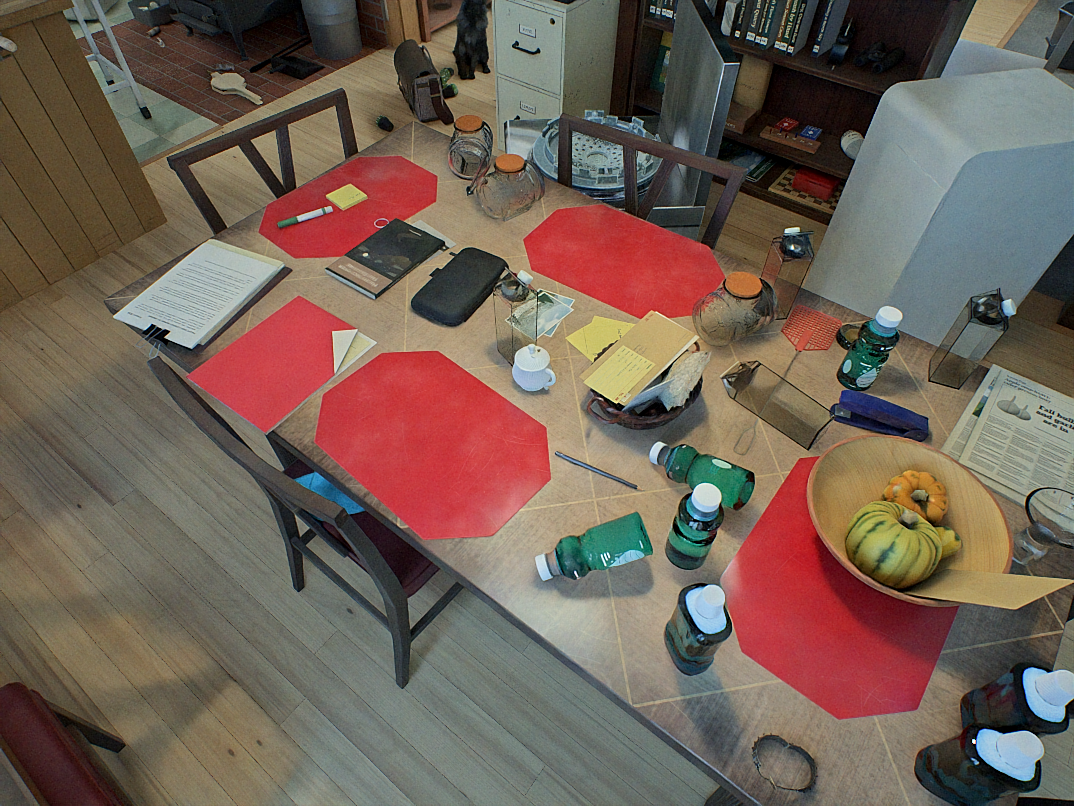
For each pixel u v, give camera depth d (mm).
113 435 2191
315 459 1226
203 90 3684
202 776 1565
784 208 2969
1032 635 1019
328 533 1380
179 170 1621
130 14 4330
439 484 1188
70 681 1701
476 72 3809
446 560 1099
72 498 2041
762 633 1019
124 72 3295
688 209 2216
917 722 941
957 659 996
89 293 2630
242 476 2090
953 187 1716
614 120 2445
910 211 1856
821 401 1310
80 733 1407
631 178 1743
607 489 1184
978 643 1011
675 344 1302
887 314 1204
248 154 1742
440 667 1721
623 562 1036
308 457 1230
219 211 2971
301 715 1648
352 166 1836
